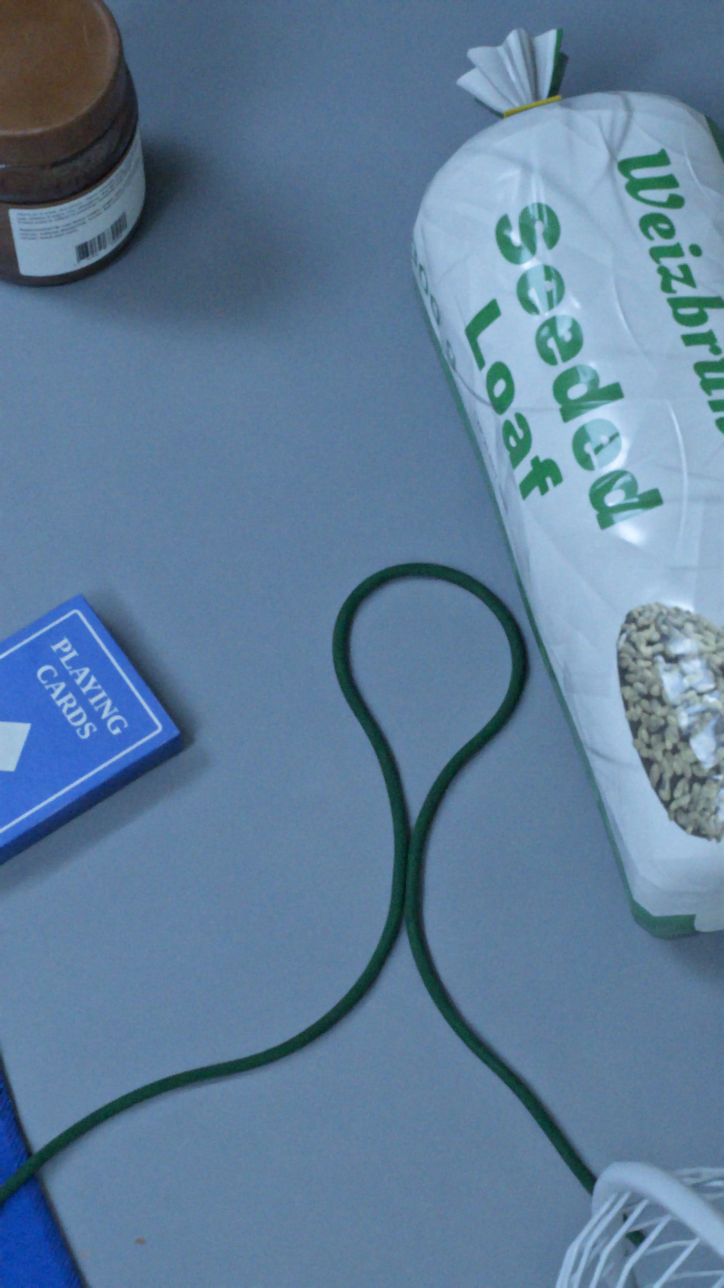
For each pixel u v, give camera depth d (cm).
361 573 112.8
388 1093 105.7
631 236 103.9
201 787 109.7
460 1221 104.1
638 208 104.3
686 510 100.2
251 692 111.1
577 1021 106.7
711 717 98.1
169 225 118.0
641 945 107.7
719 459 100.8
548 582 103.2
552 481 102.5
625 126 105.4
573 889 108.4
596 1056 106.3
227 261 117.5
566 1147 104.6
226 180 118.8
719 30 121.5
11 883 108.4
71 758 108.1
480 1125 105.3
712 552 99.7
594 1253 80.6
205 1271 103.4
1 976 107.1
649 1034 106.6
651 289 103.2
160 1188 104.4
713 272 103.8
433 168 119.0
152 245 117.7
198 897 108.2
